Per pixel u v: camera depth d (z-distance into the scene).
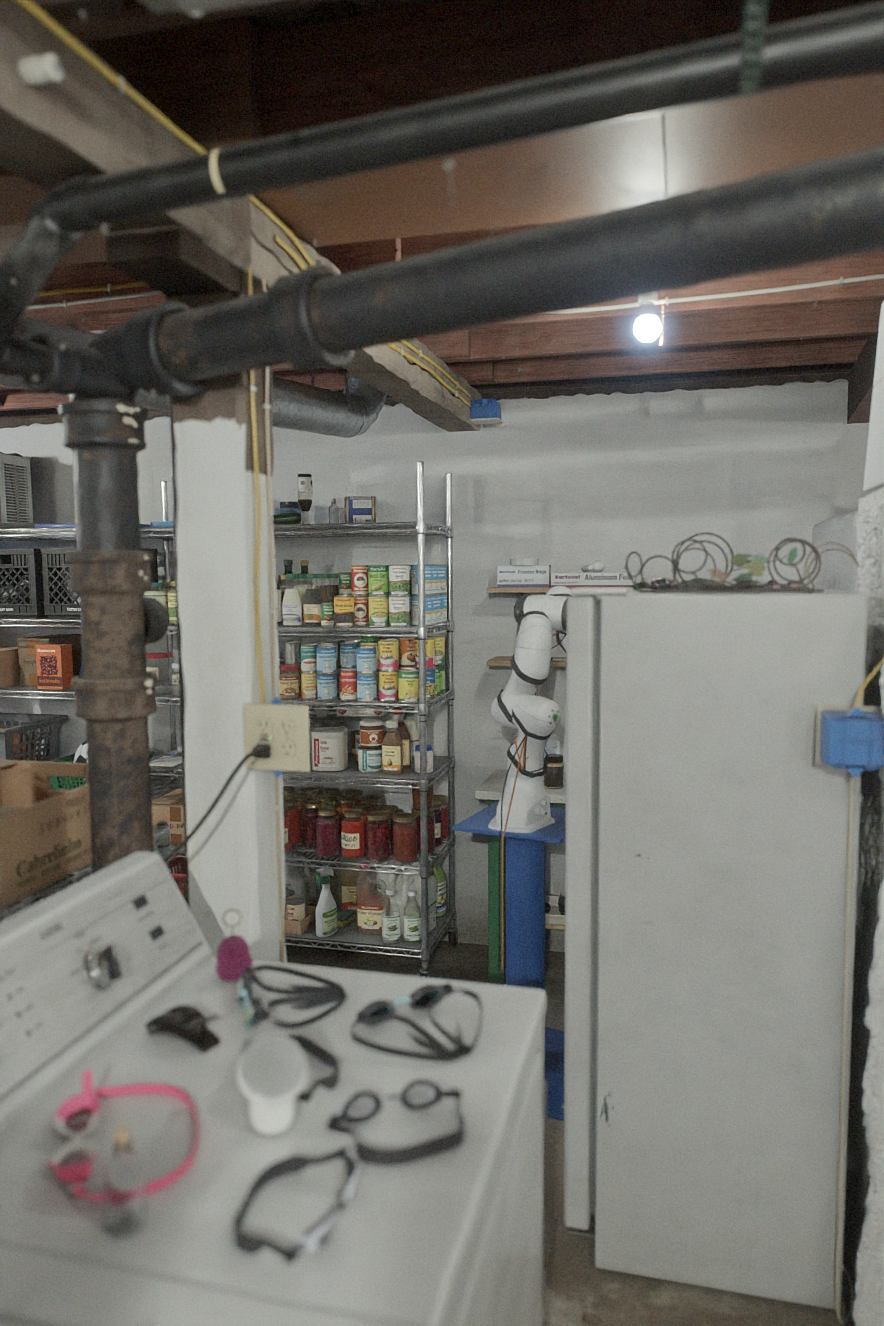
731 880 1.938
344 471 3.917
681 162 1.635
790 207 1.127
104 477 1.707
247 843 1.799
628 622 1.938
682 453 3.571
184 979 1.518
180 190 1.248
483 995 1.451
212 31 1.540
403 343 2.685
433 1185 1.004
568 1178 2.093
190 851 1.832
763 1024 1.951
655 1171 2.041
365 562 3.934
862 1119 1.992
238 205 1.699
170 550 4.155
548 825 2.844
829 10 1.354
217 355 1.562
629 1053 2.029
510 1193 1.181
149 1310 0.831
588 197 1.785
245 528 1.735
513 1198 1.204
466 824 2.863
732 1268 2.019
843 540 2.778
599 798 1.992
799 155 1.611
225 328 1.531
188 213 1.529
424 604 3.373
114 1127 1.114
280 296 1.461
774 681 1.878
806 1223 1.970
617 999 2.024
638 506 3.632
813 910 1.903
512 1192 1.196
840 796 1.868
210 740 1.797
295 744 1.741
